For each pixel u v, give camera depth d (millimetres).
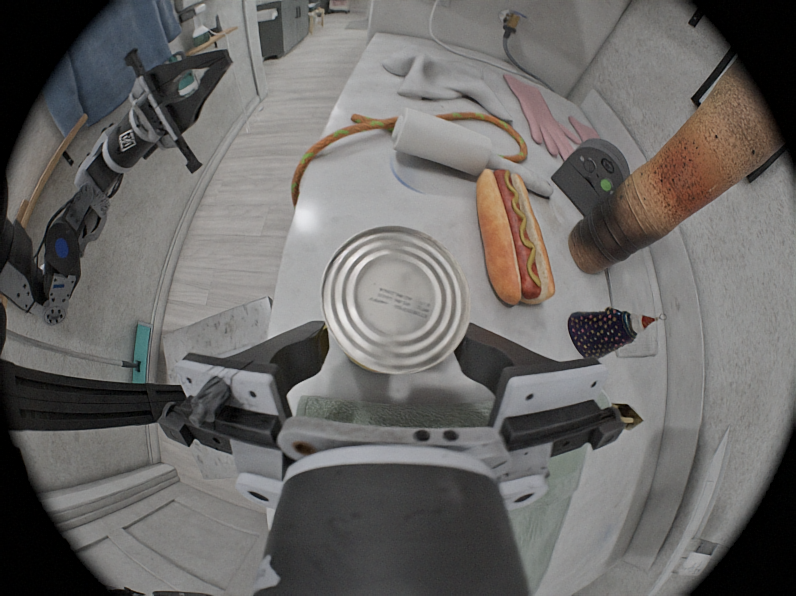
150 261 813
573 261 282
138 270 728
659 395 255
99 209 109
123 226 577
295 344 112
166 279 954
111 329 550
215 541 431
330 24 2285
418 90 313
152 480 512
